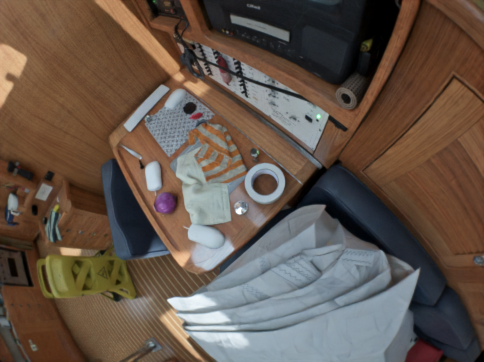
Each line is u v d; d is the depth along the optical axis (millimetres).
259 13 238
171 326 1058
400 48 108
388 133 252
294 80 289
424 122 171
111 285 1003
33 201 565
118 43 531
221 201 565
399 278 229
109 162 704
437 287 235
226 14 293
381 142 280
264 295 326
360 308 217
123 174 746
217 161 591
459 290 170
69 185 707
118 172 720
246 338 308
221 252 513
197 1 301
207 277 1183
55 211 622
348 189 415
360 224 388
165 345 986
